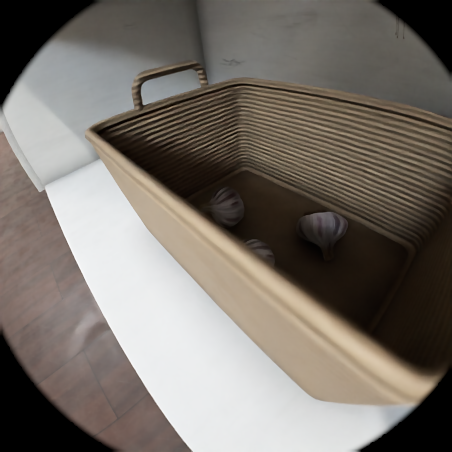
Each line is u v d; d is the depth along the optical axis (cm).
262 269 8.5
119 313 24.9
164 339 22.5
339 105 26.4
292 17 41.0
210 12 53.3
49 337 34.4
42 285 42.7
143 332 23.2
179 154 34.1
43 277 44.2
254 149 40.7
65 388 28.3
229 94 35.8
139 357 21.3
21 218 61.3
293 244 29.2
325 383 10.6
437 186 22.1
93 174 50.6
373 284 23.9
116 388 28.7
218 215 30.0
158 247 32.0
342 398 10.3
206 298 25.6
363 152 26.8
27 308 38.7
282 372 19.4
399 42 31.0
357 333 6.5
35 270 45.8
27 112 40.7
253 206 35.5
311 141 31.6
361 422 15.6
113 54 47.7
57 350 32.7
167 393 18.8
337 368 7.9
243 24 49.3
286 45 45.5
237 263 9.0
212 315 24.1
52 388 28.0
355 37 35.6
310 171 34.0
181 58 59.7
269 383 18.8
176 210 11.7
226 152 40.1
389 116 22.8
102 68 47.6
